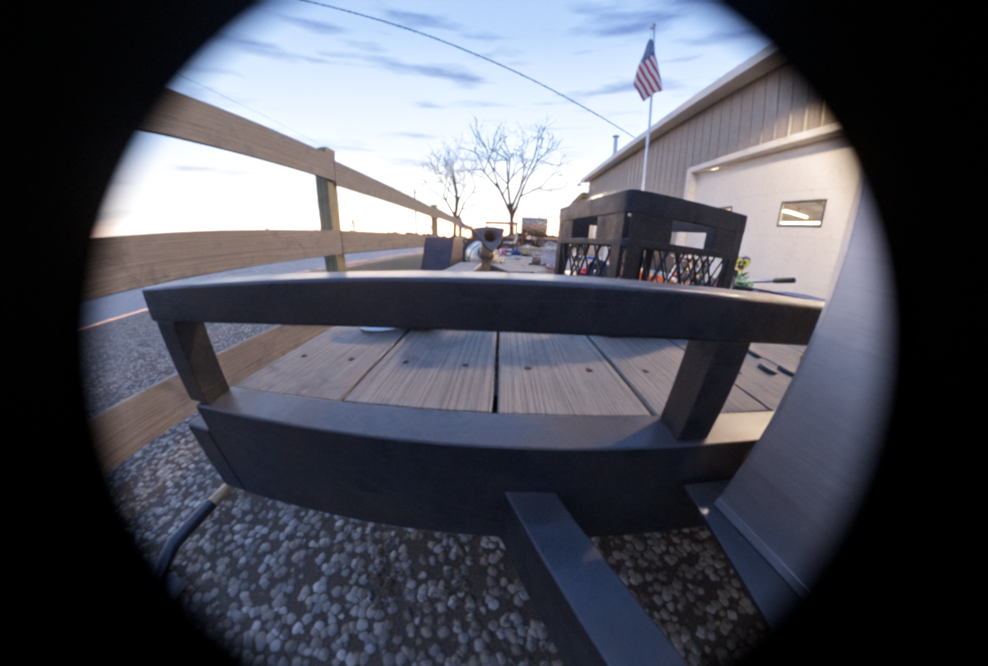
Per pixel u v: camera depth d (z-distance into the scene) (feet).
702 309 0.533
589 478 0.746
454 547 1.882
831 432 0.371
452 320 0.579
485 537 1.975
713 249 1.406
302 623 1.209
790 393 0.467
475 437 0.741
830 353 0.381
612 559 1.748
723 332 0.551
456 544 1.907
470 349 1.374
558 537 0.637
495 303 0.558
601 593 0.491
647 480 0.747
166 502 1.723
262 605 1.241
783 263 8.280
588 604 0.471
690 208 1.280
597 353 1.362
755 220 9.504
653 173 17.221
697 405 0.648
